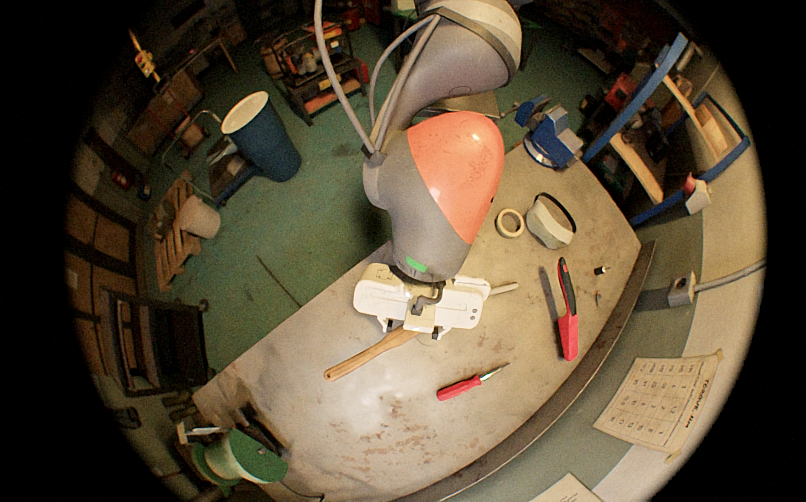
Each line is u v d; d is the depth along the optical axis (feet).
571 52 9.336
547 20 12.411
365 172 0.773
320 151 5.571
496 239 1.855
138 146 4.521
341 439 1.288
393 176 0.707
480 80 0.658
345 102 0.568
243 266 4.552
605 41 5.937
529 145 2.124
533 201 1.980
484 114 2.279
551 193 2.018
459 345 1.589
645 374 0.736
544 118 1.736
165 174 5.626
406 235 0.802
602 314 1.631
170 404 2.049
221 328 4.009
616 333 1.331
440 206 0.687
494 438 1.303
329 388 1.447
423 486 1.116
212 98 7.167
